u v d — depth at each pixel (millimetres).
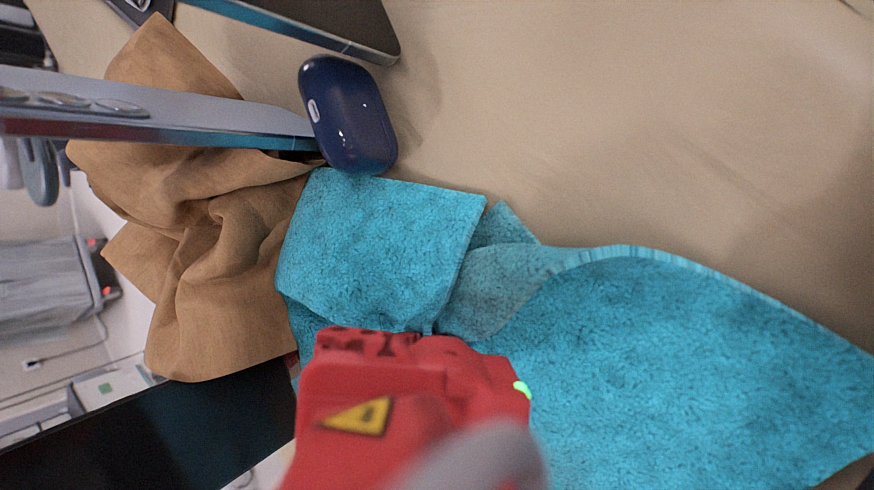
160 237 303
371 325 196
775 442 135
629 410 155
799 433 131
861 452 122
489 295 166
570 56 158
